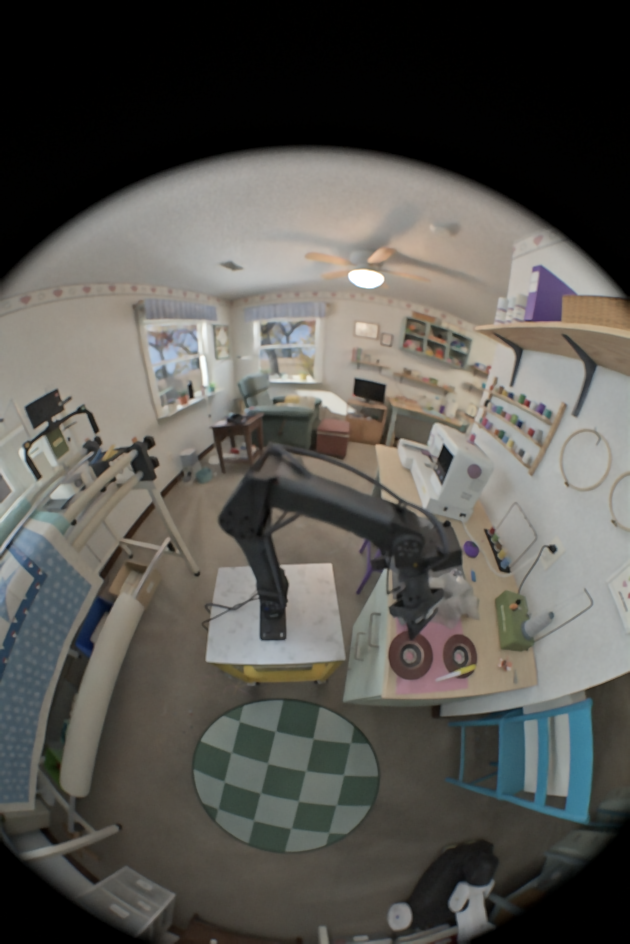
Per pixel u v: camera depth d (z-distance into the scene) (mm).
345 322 1714
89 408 796
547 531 444
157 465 834
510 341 321
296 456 2527
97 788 398
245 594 661
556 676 292
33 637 279
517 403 451
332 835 490
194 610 1297
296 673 907
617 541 156
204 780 662
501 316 260
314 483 280
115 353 730
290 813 587
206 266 527
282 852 408
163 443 1786
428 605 358
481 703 592
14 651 195
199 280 729
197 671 1062
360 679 728
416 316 1295
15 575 239
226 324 1733
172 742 773
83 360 519
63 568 418
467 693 383
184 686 995
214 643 561
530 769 284
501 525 727
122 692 886
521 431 475
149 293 558
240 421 1778
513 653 428
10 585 218
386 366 2037
